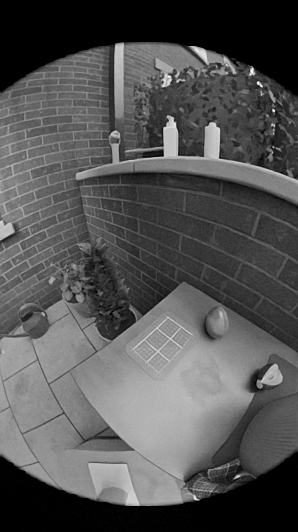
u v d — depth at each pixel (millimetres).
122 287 598
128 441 155
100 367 296
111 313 641
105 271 545
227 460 82
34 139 425
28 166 513
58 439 328
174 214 452
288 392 162
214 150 317
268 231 257
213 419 181
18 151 402
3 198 496
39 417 408
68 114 445
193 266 504
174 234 497
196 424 179
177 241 504
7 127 236
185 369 290
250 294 371
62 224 910
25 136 369
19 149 399
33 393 528
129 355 322
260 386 189
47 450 234
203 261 461
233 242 348
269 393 186
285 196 172
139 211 567
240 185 254
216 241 389
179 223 457
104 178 615
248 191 247
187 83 248
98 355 321
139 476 140
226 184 279
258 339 319
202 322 391
